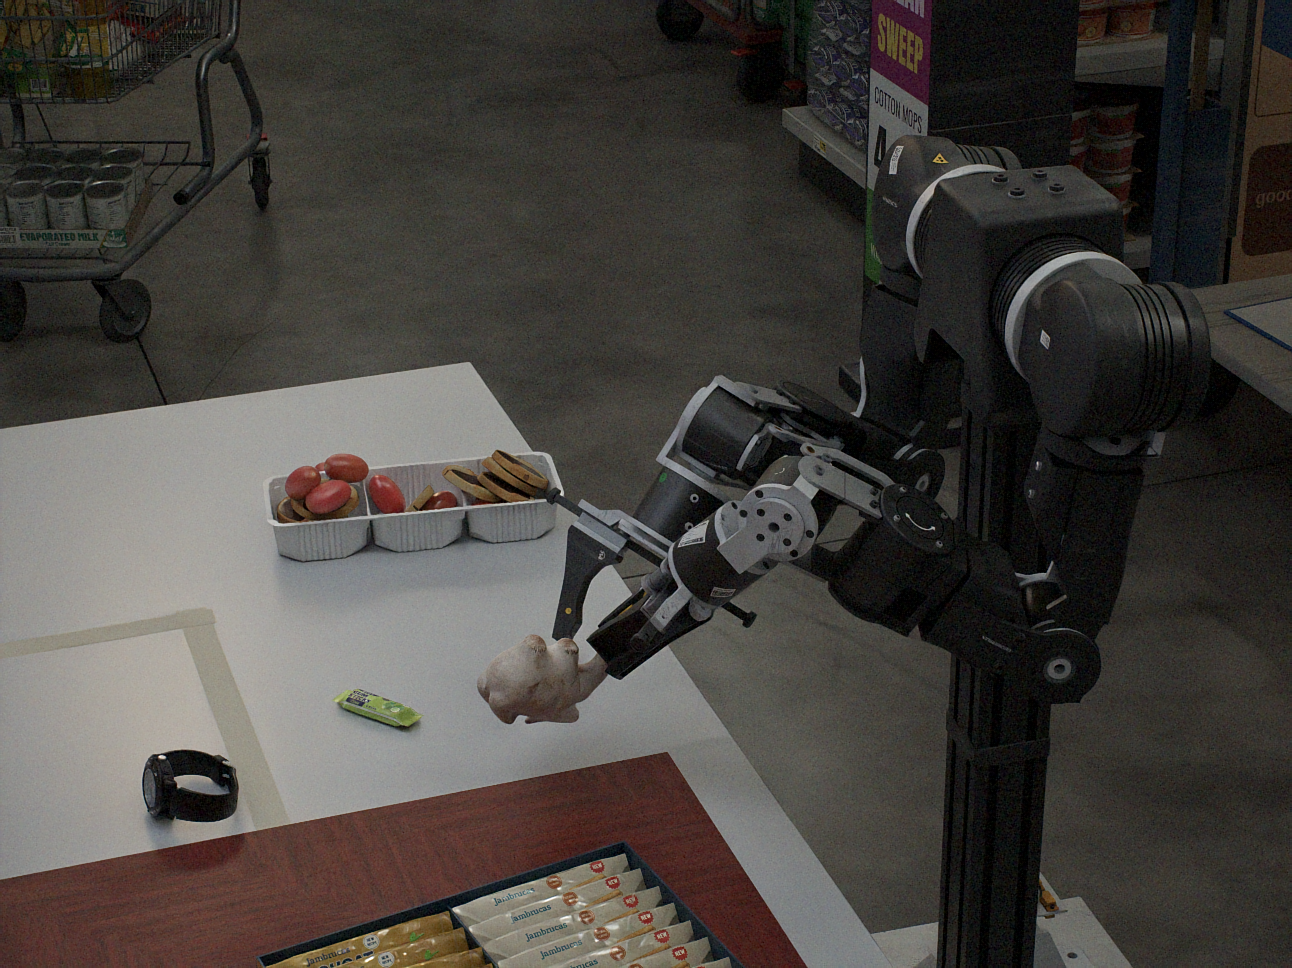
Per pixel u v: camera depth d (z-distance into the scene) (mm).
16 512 2289
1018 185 1784
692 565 1745
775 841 1799
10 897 1747
